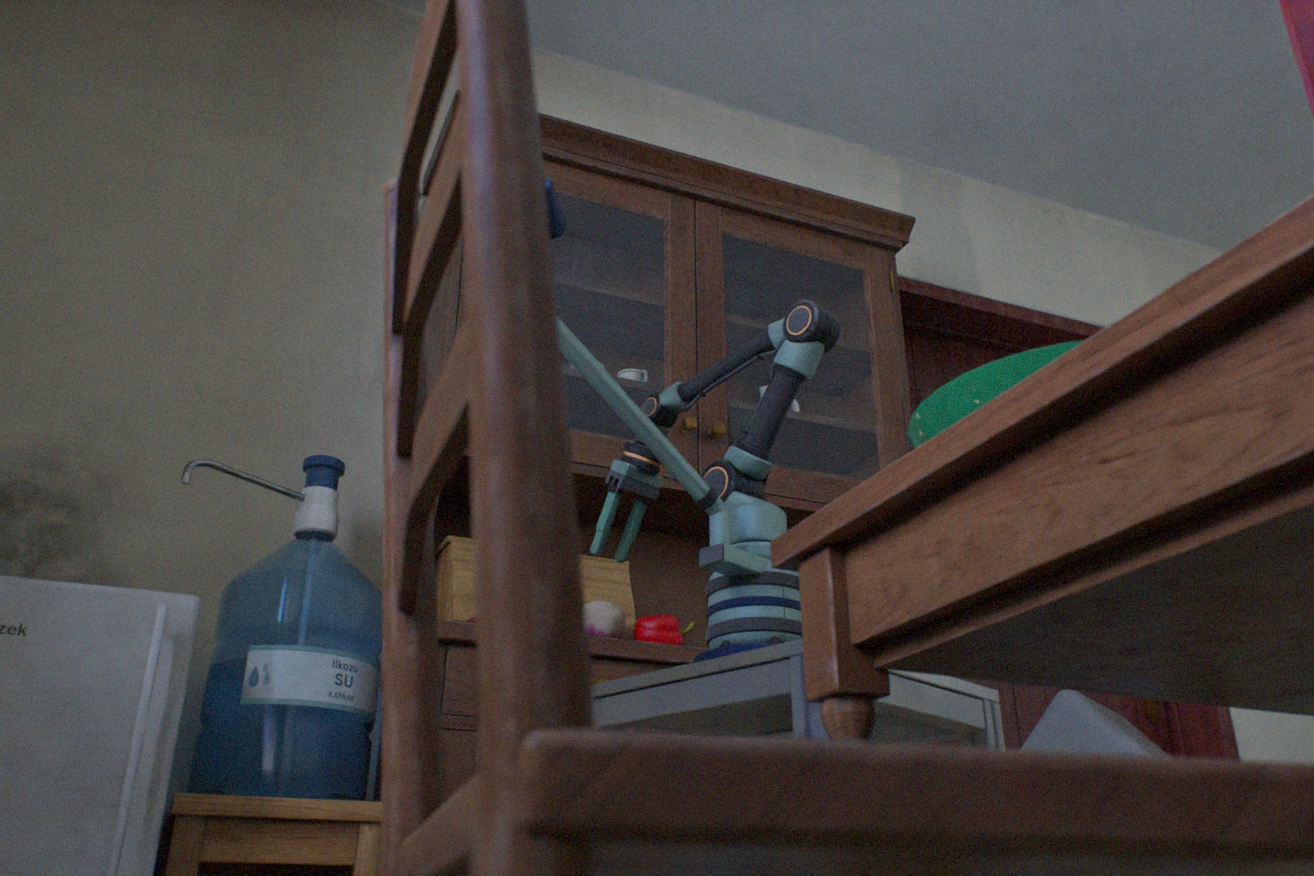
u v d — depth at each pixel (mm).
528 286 386
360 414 2293
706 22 2771
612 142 2425
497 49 425
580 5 2723
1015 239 3306
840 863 380
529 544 348
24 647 1439
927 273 3106
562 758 321
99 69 2362
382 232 2477
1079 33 2806
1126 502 714
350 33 2651
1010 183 3349
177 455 2120
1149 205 3449
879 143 3182
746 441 1609
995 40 2828
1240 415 645
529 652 335
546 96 2810
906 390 2543
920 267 3105
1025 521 798
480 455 367
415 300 557
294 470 2196
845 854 346
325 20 2637
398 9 2731
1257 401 636
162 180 2321
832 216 2632
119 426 2099
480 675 342
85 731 1429
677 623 1966
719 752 333
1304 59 835
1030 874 426
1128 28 2792
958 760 350
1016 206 3365
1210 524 679
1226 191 3386
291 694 1741
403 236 659
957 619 885
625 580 2100
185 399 2166
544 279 393
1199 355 680
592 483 2179
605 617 1910
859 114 3073
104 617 1488
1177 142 3183
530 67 435
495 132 410
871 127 3121
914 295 3064
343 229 2441
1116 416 734
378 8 2711
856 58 2885
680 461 1436
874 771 342
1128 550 735
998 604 843
